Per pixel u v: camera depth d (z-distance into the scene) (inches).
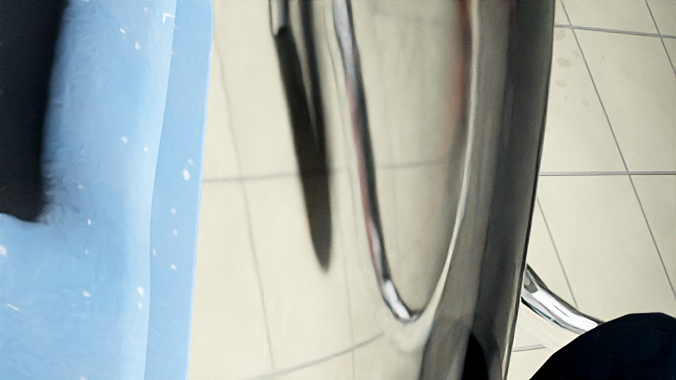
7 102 3.29
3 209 3.06
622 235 40.96
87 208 3.14
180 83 3.55
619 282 40.04
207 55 3.66
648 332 4.94
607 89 43.29
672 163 43.92
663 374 4.85
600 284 39.49
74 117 3.26
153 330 3.13
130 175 3.27
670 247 42.17
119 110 3.33
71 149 3.21
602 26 44.45
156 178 3.35
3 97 3.30
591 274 39.42
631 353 4.98
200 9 3.73
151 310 3.15
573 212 39.98
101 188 3.20
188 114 3.52
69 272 2.99
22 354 2.82
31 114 3.24
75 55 3.34
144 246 3.20
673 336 4.90
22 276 2.91
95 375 2.91
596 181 41.18
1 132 3.24
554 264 38.61
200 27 3.69
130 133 3.32
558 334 31.39
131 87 3.38
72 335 2.92
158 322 3.15
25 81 3.29
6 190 3.12
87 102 3.29
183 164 3.43
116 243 3.13
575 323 31.29
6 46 3.38
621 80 43.94
